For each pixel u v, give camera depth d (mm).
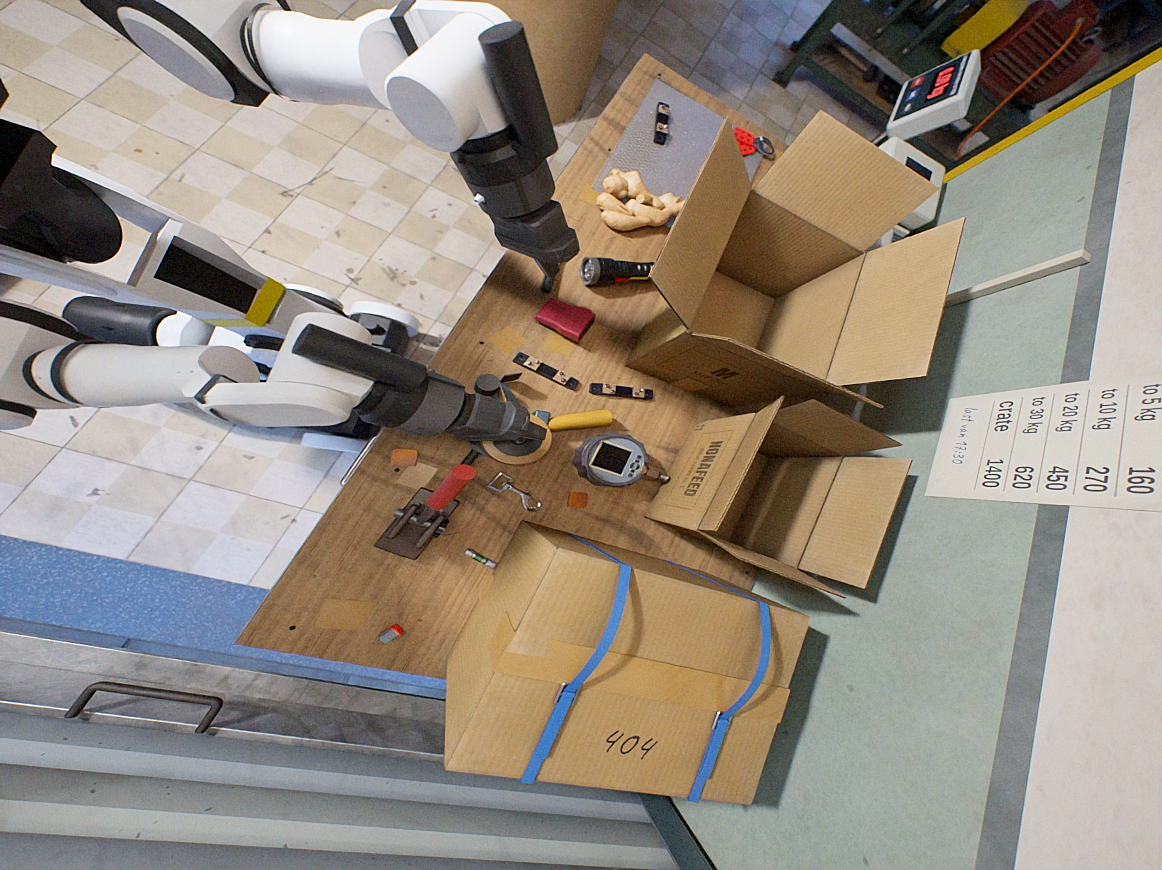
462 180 1516
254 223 1284
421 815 496
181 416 1163
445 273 1451
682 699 440
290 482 1224
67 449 1078
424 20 324
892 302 577
